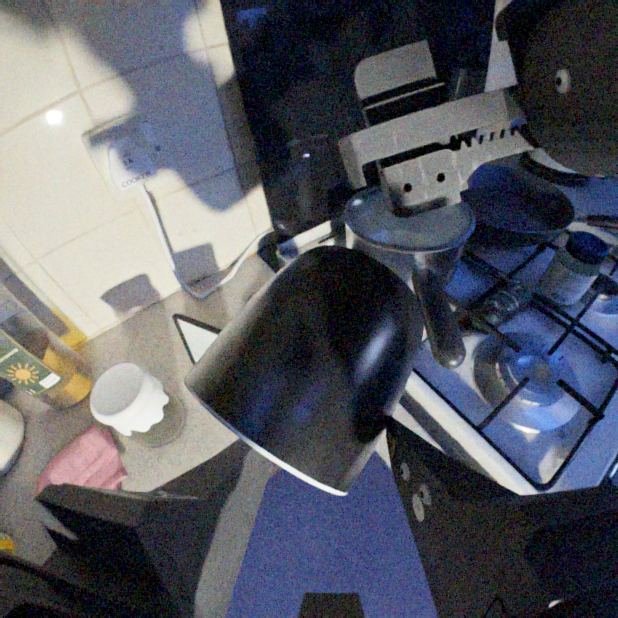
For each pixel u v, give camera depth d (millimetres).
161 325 424
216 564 65
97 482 271
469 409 337
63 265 336
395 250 340
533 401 314
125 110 277
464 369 372
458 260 381
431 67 89
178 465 290
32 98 208
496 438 310
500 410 295
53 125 240
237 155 389
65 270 342
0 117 197
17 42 173
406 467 89
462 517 58
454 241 337
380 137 86
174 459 295
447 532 64
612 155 53
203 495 65
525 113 74
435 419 319
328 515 247
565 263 423
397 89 94
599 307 404
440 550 67
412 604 193
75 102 240
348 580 211
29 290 323
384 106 91
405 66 89
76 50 207
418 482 82
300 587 211
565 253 411
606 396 306
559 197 487
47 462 294
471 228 352
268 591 209
